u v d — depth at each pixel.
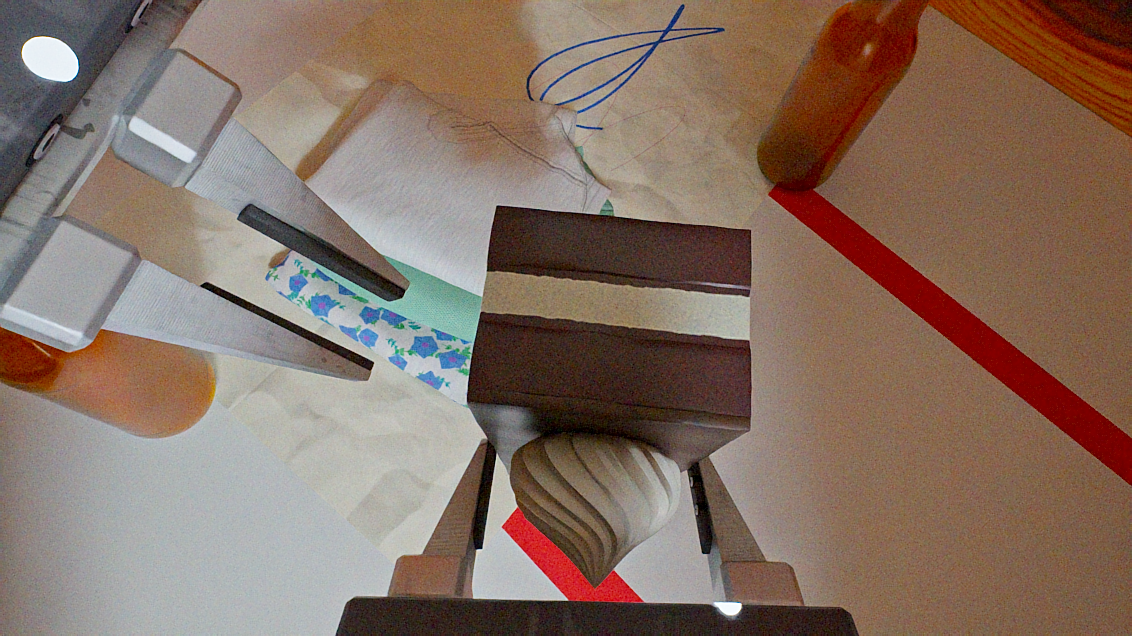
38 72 0.081
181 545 0.376
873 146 0.523
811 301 0.463
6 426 0.397
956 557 0.398
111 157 0.479
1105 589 0.395
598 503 0.123
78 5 0.084
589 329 0.123
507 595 0.375
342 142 0.452
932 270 0.480
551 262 0.127
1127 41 0.504
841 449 0.421
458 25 0.550
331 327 0.434
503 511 0.393
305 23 0.542
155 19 0.101
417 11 0.554
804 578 0.388
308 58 0.527
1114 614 0.390
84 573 0.367
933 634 0.380
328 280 0.433
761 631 0.118
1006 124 0.541
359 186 0.436
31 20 0.081
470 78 0.527
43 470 0.388
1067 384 0.449
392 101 0.471
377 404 0.415
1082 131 0.542
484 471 0.172
